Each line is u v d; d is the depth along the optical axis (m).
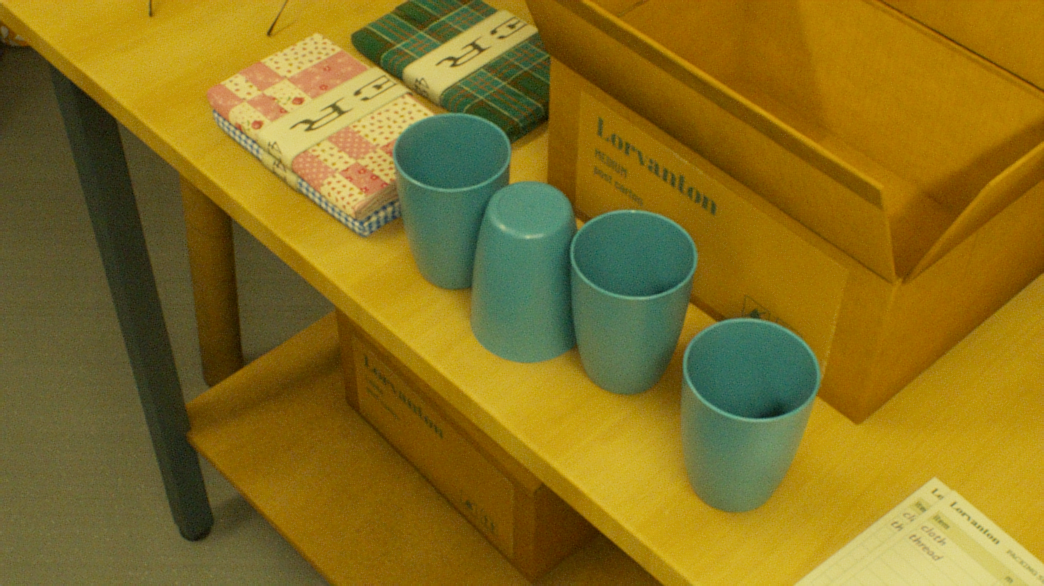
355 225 1.160
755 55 1.273
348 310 1.143
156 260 2.391
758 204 1.003
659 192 1.082
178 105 1.279
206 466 2.110
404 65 1.291
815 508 0.994
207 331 2.091
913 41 1.132
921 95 1.153
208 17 1.366
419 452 1.795
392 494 1.811
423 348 1.090
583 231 1.013
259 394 1.918
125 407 2.182
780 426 0.906
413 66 1.287
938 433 1.039
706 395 0.994
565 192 1.179
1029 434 1.039
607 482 1.008
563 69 1.097
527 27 1.327
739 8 1.243
